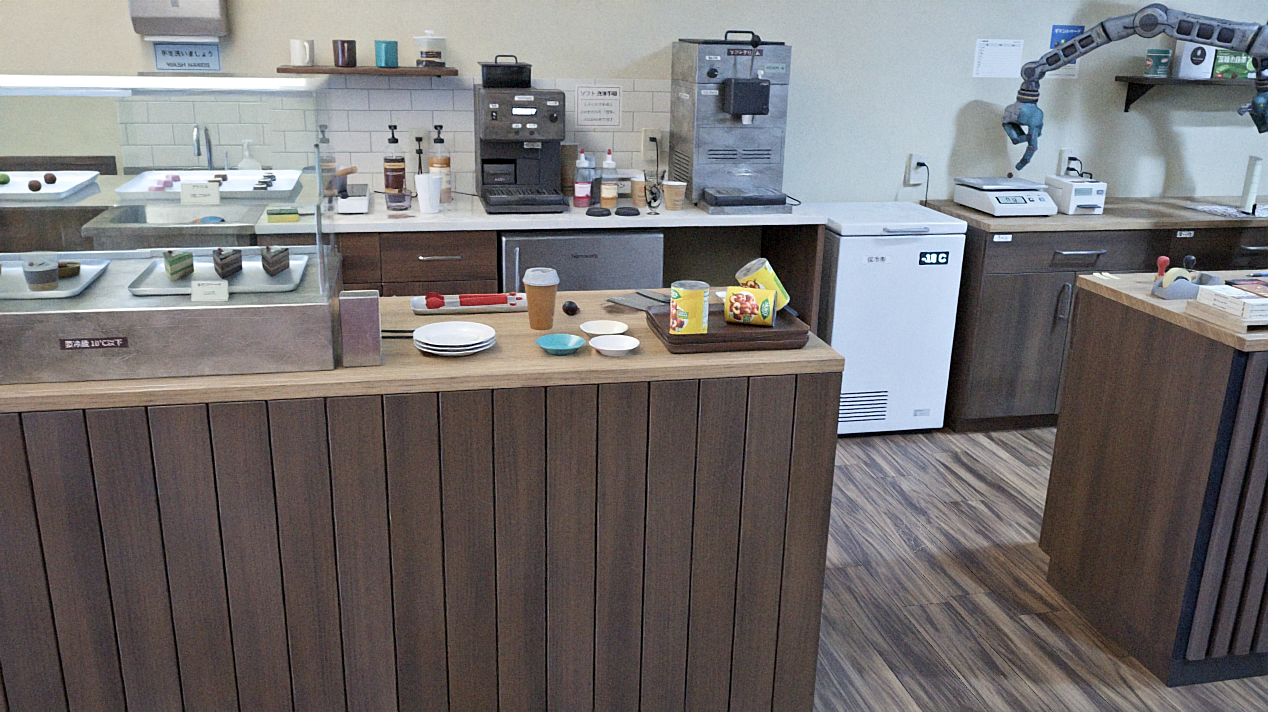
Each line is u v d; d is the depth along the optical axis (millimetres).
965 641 2748
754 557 2183
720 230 4220
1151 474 2598
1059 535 2980
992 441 4090
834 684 2555
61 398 1789
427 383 1919
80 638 1925
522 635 2121
